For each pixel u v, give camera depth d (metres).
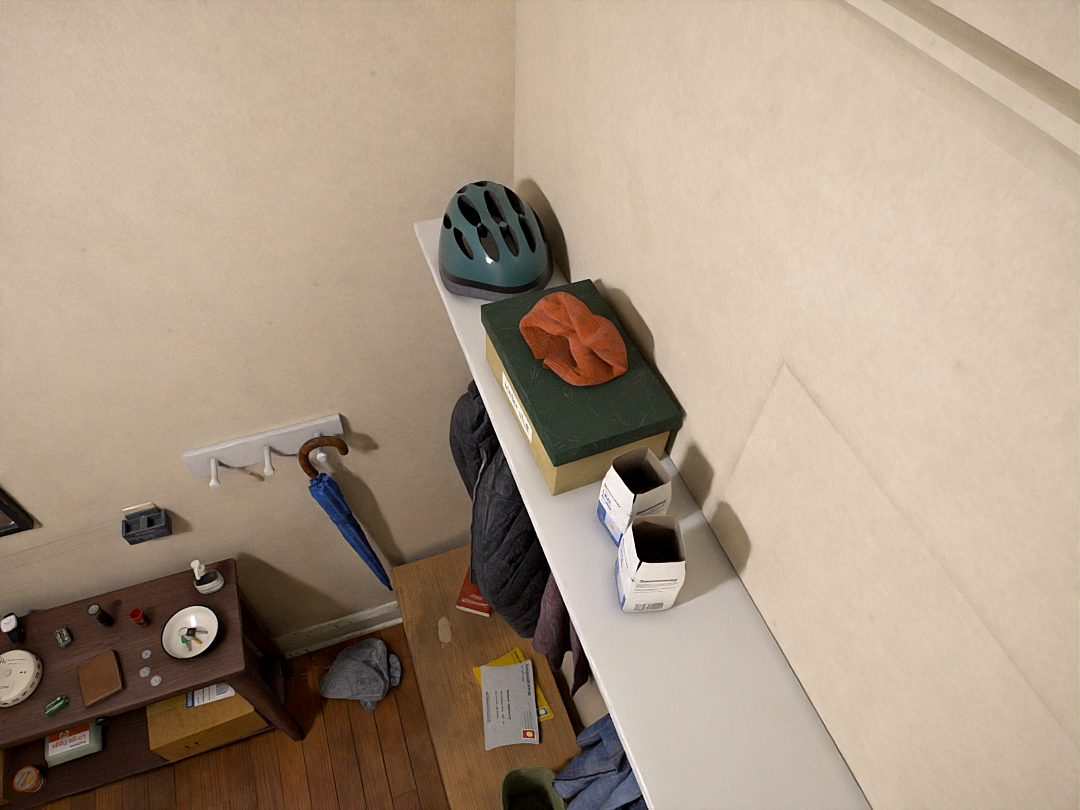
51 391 1.297
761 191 0.605
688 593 0.811
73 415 1.358
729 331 0.715
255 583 2.069
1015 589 0.449
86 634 1.694
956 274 0.435
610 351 0.851
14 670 1.594
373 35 1.025
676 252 0.780
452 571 2.208
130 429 1.439
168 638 1.674
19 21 0.854
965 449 0.462
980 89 0.364
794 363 0.623
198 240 1.175
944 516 0.495
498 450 1.365
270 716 2.022
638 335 0.938
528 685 1.960
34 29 0.867
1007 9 0.360
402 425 1.748
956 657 0.516
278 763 2.240
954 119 0.408
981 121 0.381
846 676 0.663
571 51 0.912
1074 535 0.399
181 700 2.006
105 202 1.069
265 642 2.130
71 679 1.623
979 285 0.421
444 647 2.052
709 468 0.835
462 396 1.579
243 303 1.305
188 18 0.922
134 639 1.692
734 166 0.634
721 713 0.726
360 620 2.461
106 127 0.988
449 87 1.128
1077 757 0.431
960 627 0.505
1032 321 0.393
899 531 0.544
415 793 2.202
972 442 0.455
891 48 0.424
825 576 0.657
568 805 1.423
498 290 1.057
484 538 1.401
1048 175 0.353
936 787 0.572
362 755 2.267
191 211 1.131
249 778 2.207
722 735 0.711
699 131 0.674
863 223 0.501
